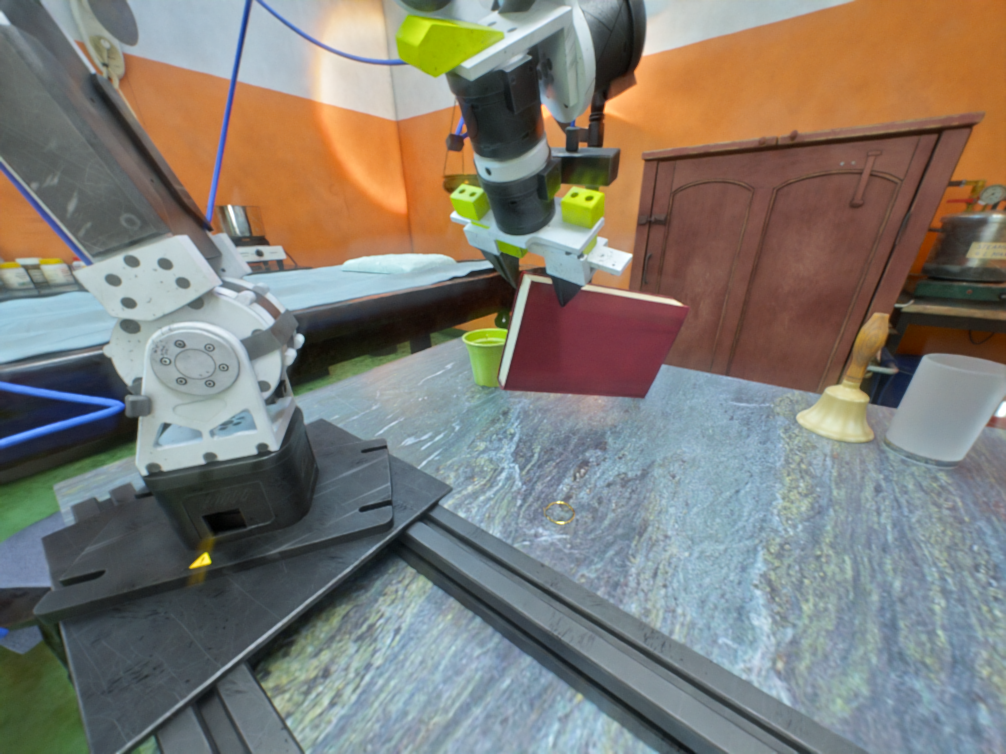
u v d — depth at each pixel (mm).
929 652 236
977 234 1233
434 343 3273
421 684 223
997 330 1193
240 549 251
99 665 194
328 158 2601
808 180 974
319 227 2661
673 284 1262
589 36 219
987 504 356
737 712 181
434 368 713
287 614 218
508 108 225
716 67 1717
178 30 1870
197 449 229
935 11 1320
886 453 435
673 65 1807
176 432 252
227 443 234
